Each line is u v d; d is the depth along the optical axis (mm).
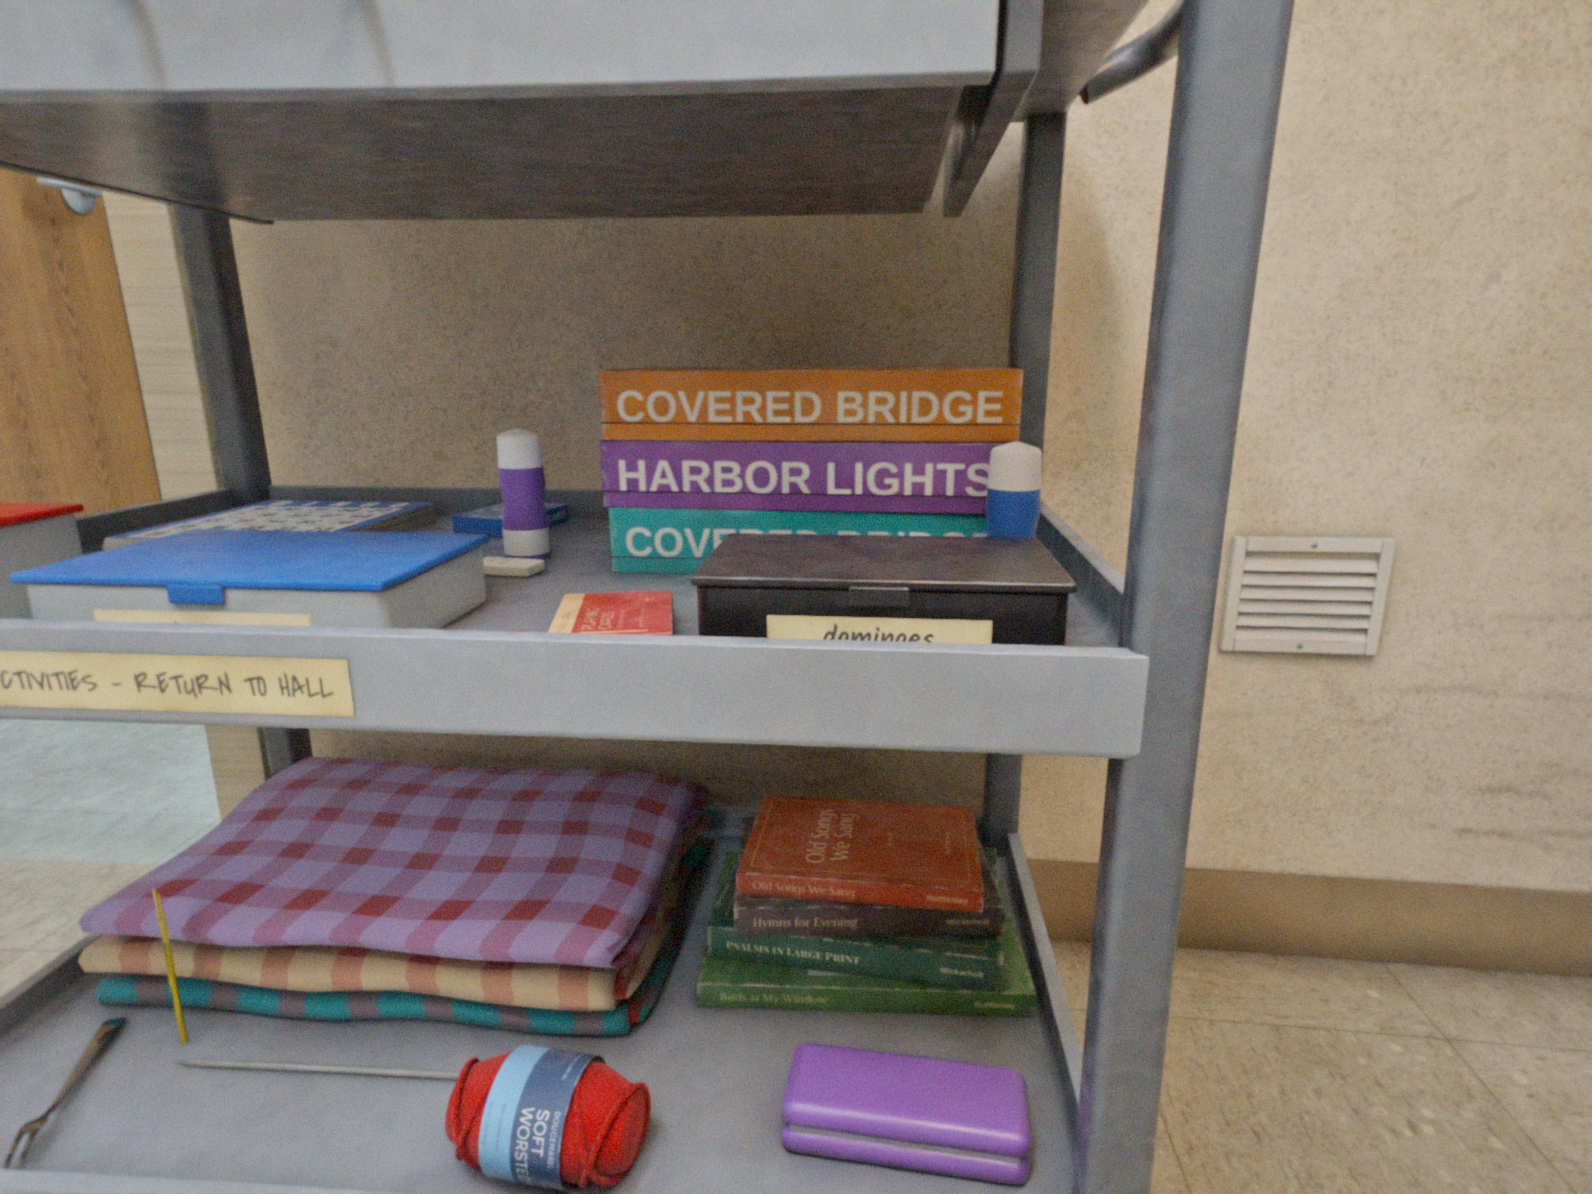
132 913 726
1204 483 389
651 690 438
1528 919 999
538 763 1073
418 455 992
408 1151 609
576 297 933
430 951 693
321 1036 710
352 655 449
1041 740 425
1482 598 922
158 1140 622
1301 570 921
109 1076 677
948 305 900
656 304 927
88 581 489
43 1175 566
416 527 870
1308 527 921
